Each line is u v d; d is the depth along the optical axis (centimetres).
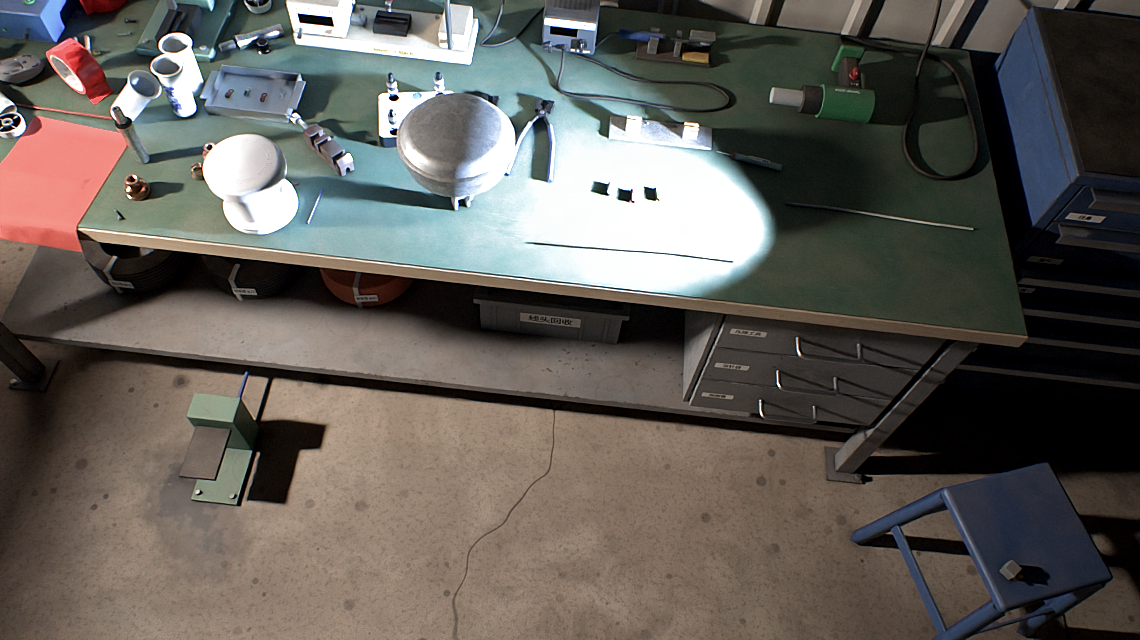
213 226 162.7
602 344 231.8
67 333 222.3
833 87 183.5
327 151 168.7
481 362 226.5
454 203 166.5
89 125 173.0
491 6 199.1
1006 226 190.1
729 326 177.2
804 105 183.8
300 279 235.5
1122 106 175.0
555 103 184.9
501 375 224.9
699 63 193.1
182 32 181.0
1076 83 177.6
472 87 185.6
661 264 165.4
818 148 183.6
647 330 235.0
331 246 162.2
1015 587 179.0
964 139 188.0
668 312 238.4
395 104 177.5
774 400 204.0
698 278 164.3
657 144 181.0
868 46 201.2
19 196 163.0
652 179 176.0
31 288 228.3
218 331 225.7
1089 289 190.9
